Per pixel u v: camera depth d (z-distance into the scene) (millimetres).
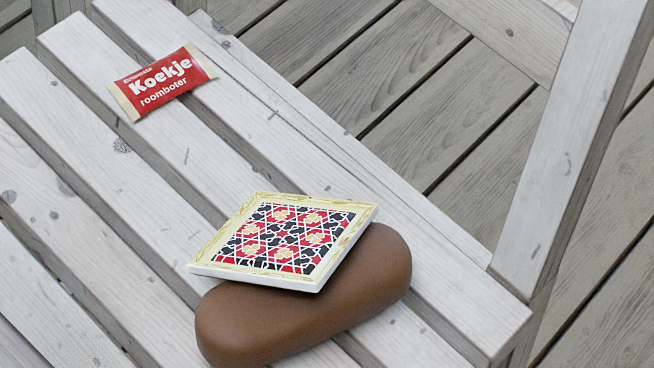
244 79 909
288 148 870
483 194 1467
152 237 812
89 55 912
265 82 941
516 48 726
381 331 780
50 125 866
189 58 907
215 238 784
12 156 843
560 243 783
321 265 736
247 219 800
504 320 793
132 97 878
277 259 747
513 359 860
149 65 902
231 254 761
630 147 1534
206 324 729
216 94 898
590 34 679
